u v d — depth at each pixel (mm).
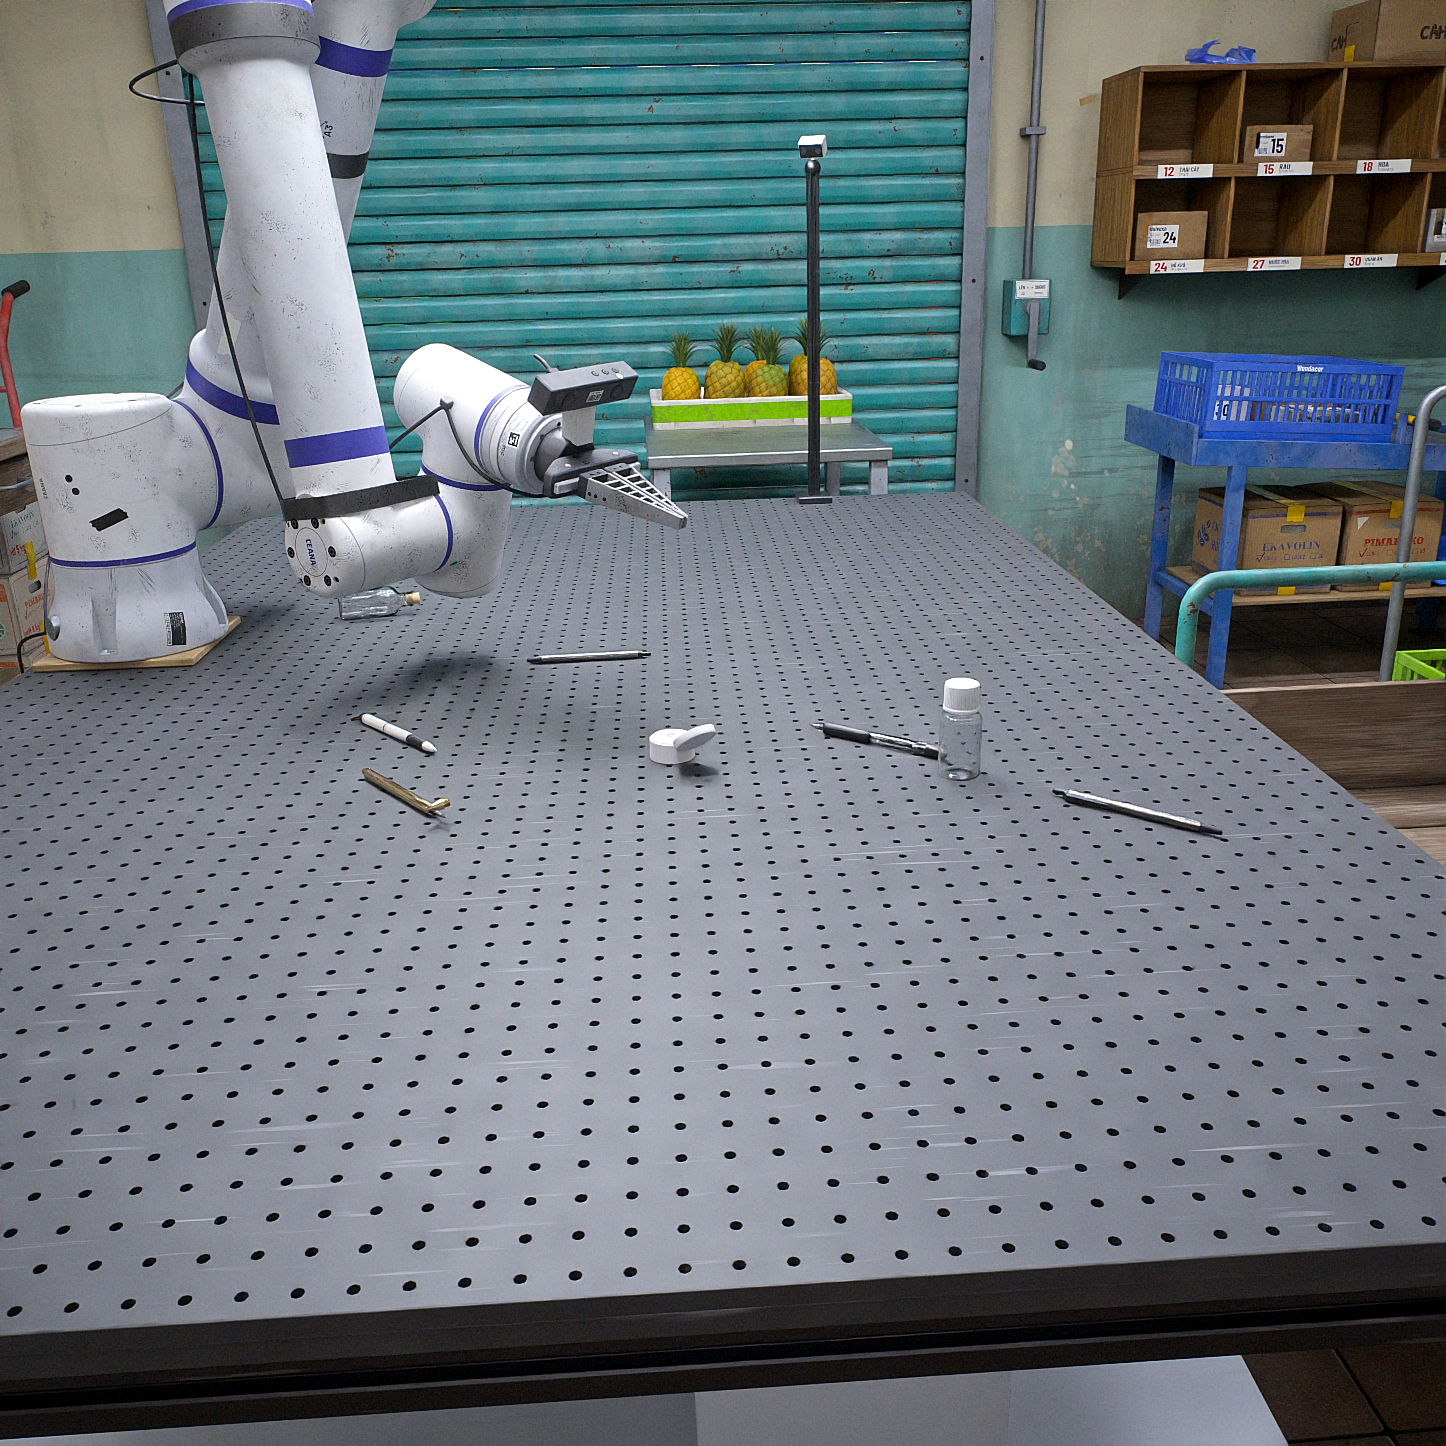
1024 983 804
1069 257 3921
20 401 3831
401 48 3543
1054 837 998
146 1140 682
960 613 1604
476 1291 577
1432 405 2616
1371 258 3693
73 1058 754
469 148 3642
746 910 901
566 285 3787
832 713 1274
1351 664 3816
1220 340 4043
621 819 1050
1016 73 3733
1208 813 1032
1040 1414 1137
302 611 1695
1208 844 980
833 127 3697
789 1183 638
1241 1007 772
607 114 3639
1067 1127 673
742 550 1967
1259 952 831
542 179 3687
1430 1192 620
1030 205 3801
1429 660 2742
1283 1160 644
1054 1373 1178
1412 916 873
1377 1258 591
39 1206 636
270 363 1228
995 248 3895
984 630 1531
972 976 813
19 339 3772
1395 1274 596
